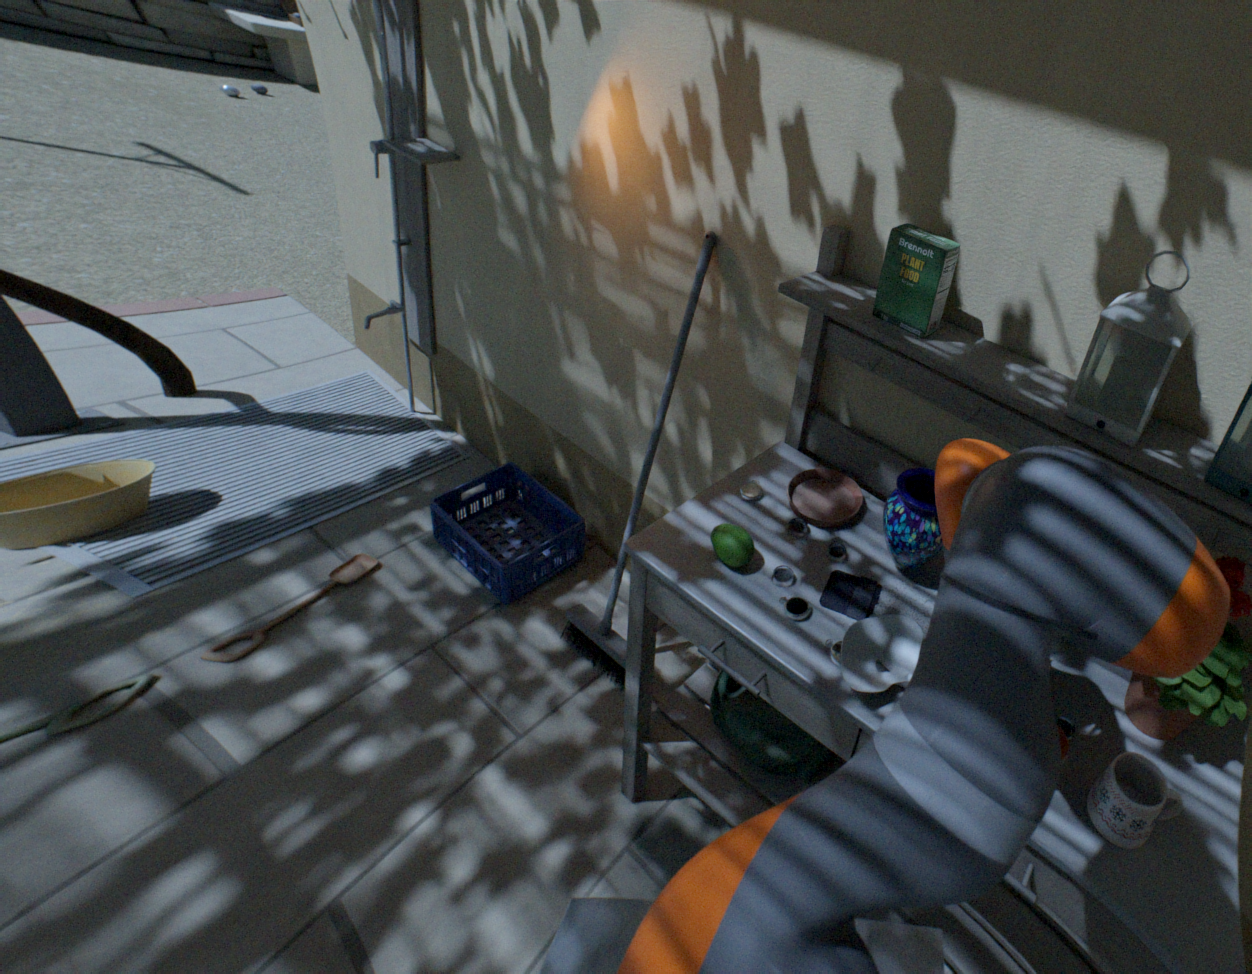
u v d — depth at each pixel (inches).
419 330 103.33
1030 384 50.30
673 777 69.93
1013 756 18.91
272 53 242.74
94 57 215.99
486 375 97.70
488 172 84.59
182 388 102.45
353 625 76.73
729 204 65.94
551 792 66.18
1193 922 38.11
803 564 54.85
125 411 99.88
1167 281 47.57
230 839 63.25
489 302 92.15
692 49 63.22
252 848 62.70
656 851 63.76
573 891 60.58
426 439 104.07
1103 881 38.43
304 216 157.86
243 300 124.99
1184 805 43.29
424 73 86.64
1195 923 38.10
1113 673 51.76
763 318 67.66
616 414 84.02
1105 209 48.39
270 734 68.32
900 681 46.28
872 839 18.58
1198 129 44.13
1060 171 49.26
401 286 99.33
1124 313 43.90
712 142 64.95
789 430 67.10
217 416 100.09
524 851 62.23
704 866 20.23
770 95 60.20
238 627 75.92
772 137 61.29
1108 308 44.83
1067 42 46.75
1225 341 46.69
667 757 62.33
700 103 64.43
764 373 69.58
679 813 66.98
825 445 66.09
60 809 66.18
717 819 67.27
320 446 97.95
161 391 103.56
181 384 102.13
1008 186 51.48
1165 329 42.91
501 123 80.71
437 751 67.52
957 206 54.00
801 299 55.51
